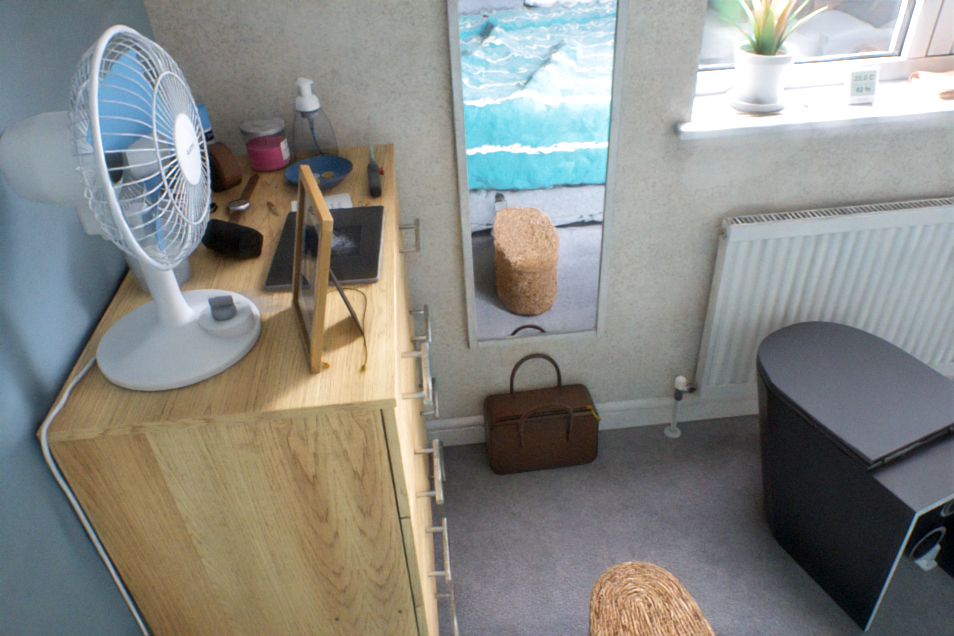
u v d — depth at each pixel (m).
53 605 0.860
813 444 1.511
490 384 1.975
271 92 1.457
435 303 1.799
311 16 1.381
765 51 1.563
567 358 1.947
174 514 0.934
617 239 1.742
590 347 1.932
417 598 1.099
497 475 1.977
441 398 1.987
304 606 1.079
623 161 1.623
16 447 0.816
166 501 0.919
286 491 0.930
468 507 1.891
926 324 1.903
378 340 0.938
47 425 0.824
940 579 1.657
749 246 1.709
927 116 1.577
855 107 1.604
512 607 1.650
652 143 1.604
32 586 0.822
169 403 0.855
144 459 0.873
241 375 0.892
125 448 0.859
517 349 1.912
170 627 1.077
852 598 1.560
